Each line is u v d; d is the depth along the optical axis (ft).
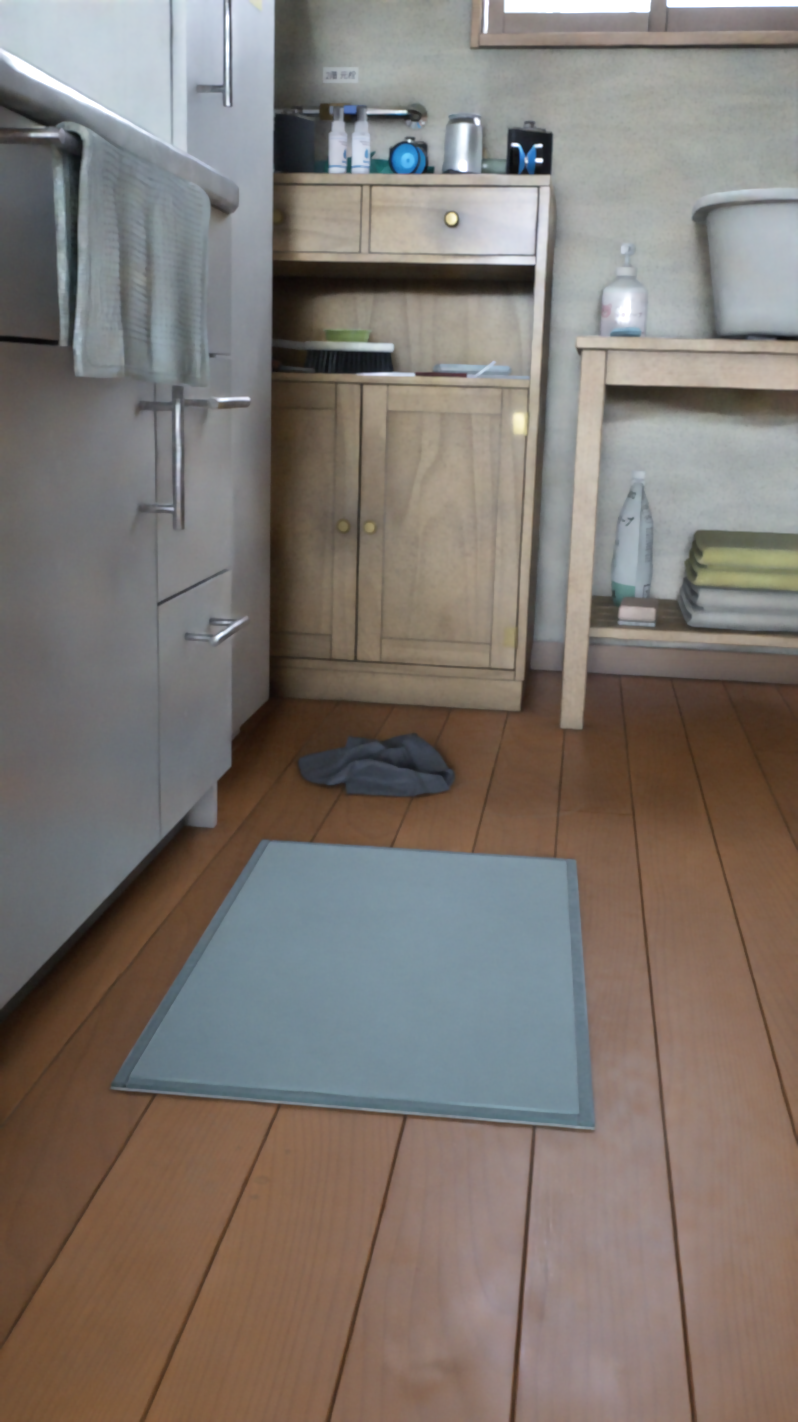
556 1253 3.016
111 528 4.113
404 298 8.711
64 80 5.273
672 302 8.535
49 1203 3.144
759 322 7.282
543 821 6.004
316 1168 3.314
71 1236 3.026
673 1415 2.550
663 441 8.735
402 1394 2.583
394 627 7.981
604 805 6.258
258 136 6.336
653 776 6.749
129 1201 3.161
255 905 4.893
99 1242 3.008
